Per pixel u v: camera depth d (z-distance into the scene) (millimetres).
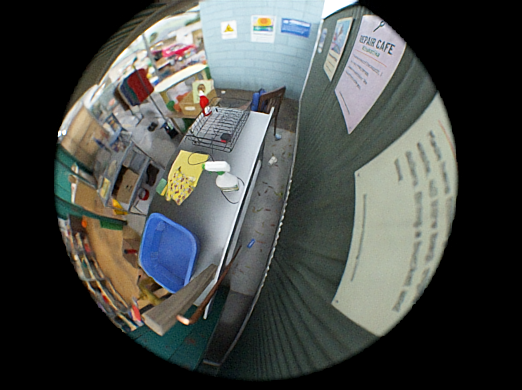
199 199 621
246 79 2146
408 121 99
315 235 500
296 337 165
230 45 1393
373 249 154
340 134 479
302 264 499
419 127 63
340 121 485
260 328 433
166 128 1734
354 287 143
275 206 1466
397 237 102
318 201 568
